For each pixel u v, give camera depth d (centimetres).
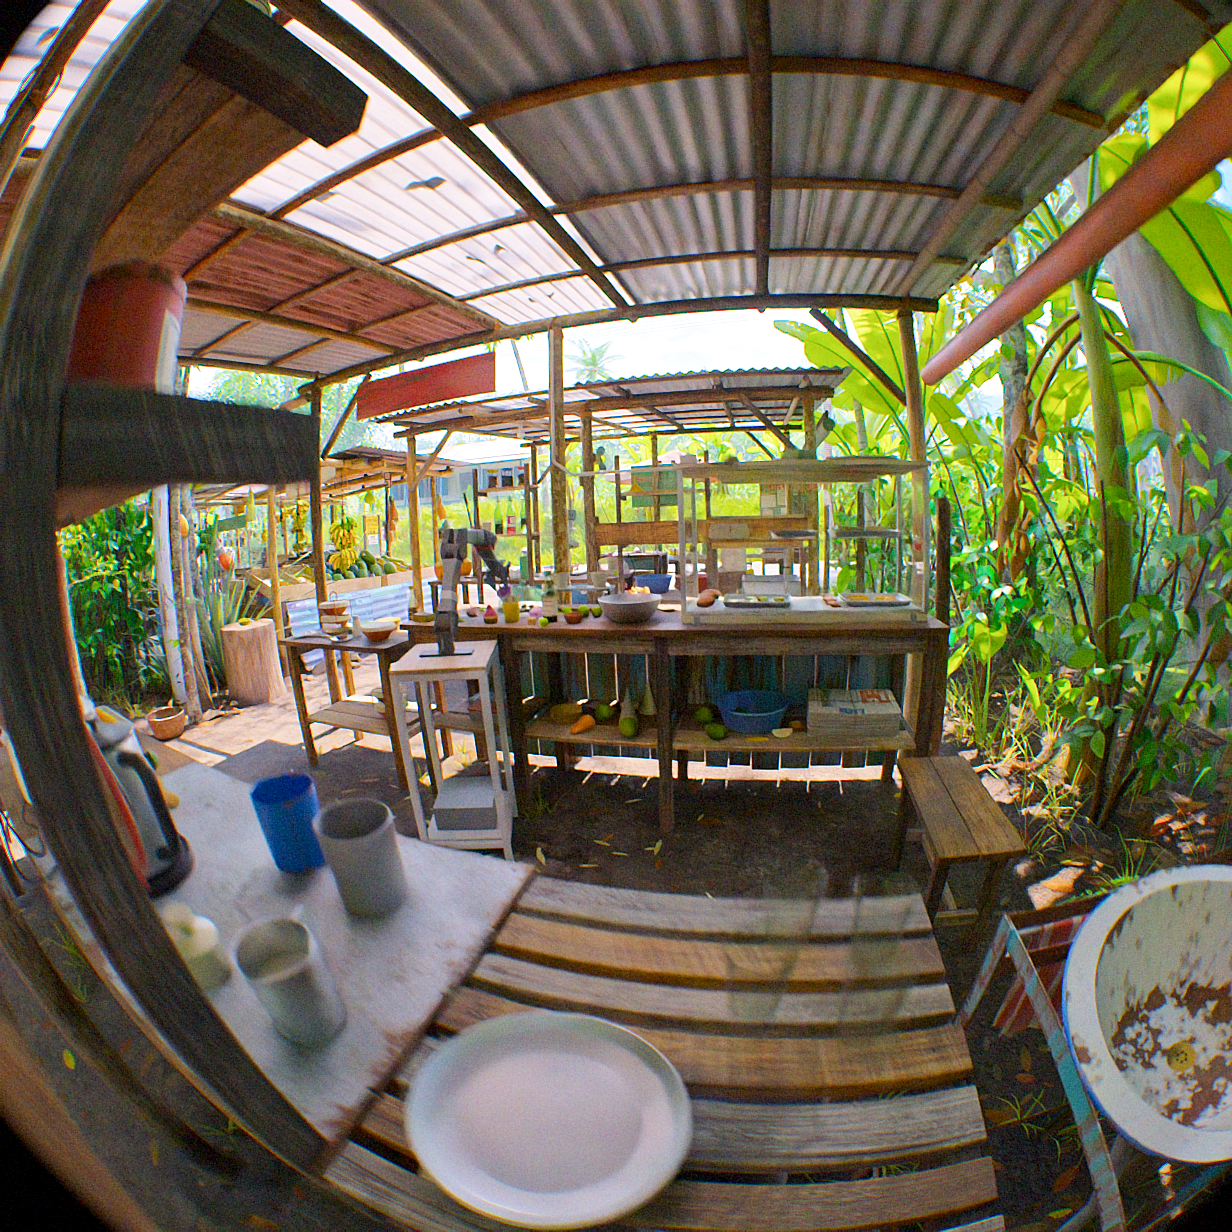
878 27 53.6
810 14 53.7
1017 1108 50.9
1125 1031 22.8
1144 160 36.6
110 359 17.7
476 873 59.9
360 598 526.6
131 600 292.8
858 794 215.3
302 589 444.4
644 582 395.1
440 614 178.1
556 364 241.2
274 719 309.9
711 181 128.5
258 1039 25.9
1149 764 113.2
